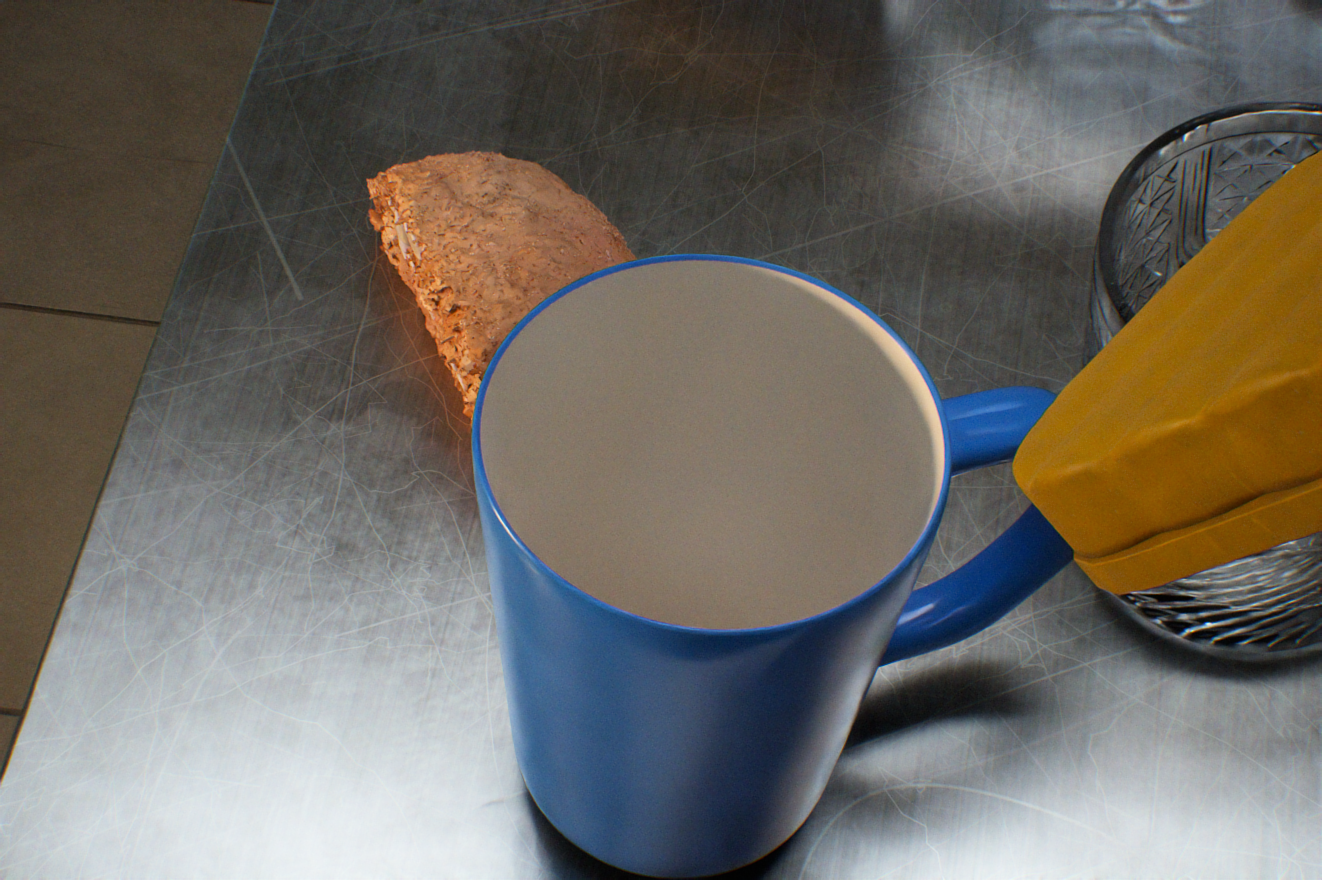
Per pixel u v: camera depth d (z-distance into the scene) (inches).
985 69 28.02
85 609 24.51
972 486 25.01
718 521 23.03
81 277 72.74
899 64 28.09
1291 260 13.80
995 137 27.48
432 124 27.79
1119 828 22.95
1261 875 22.66
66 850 23.11
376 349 26.13
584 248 25.12
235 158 27.60
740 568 23.31
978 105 27.73
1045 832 22.95
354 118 27.87
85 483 68.83
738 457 22.49
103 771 23.54
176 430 25.64
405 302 26.46
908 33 28.34
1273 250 14.51
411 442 25.48
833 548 22.37
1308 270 13.40
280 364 26.06
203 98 76.38
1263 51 28.06
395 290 26.55
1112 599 24.27
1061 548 22.62
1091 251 26.58
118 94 76.56
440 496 25.12
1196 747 23.38
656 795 21.11
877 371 20.99
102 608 24.51
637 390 21.90
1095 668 23.86
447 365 25.73
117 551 24.86
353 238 26.94
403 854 23.00
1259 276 14.32
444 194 25.37
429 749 23.58
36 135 75.75
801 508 22.49
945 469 19.95
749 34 28.40
